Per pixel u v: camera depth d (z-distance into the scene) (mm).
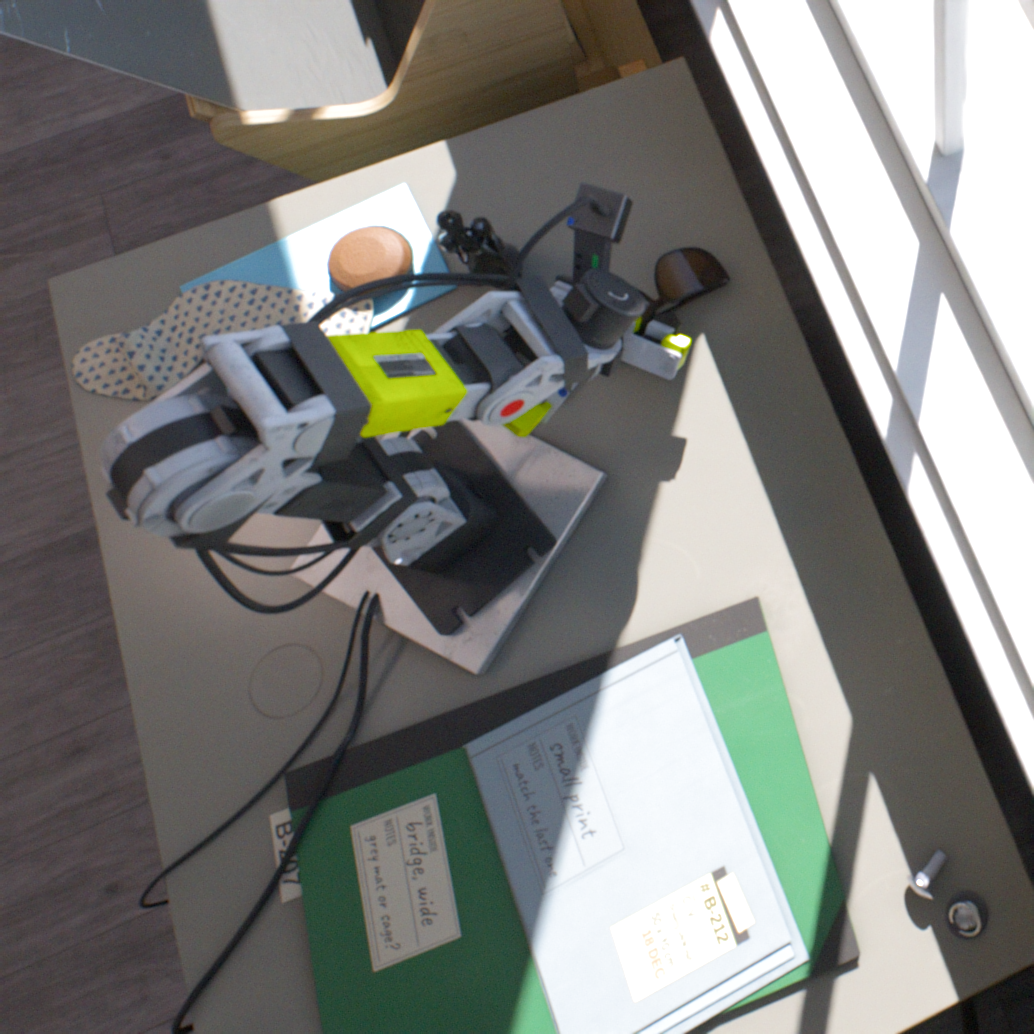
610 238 876
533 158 1121
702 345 1057
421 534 877
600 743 928
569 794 915
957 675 1687
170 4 1153
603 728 931
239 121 1139
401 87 1184
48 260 1894
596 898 890
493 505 980
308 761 936
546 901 890
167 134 1973
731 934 882
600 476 999
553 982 871
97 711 1663
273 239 1089
